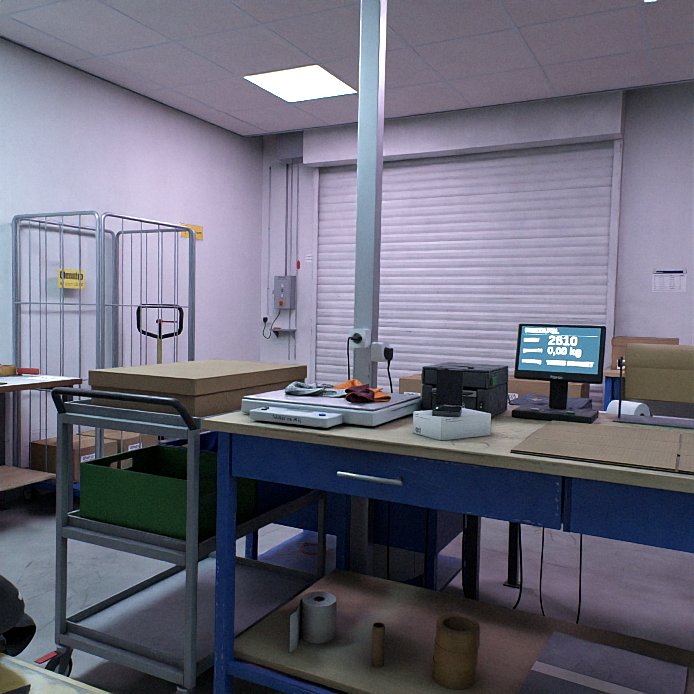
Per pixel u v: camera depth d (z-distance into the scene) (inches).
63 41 152.81
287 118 208.38
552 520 55.96
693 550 51.29
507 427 70.18
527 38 144.73
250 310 240.74
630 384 75.09
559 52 152.15
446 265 211.58
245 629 83.57
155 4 132.83
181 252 207.41
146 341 178.79
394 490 62.46
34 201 161.52
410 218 216.96
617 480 52.42
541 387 178.32
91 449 156.07
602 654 73.68
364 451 63.75
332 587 90.57
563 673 69.51
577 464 53.77
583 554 133.14
